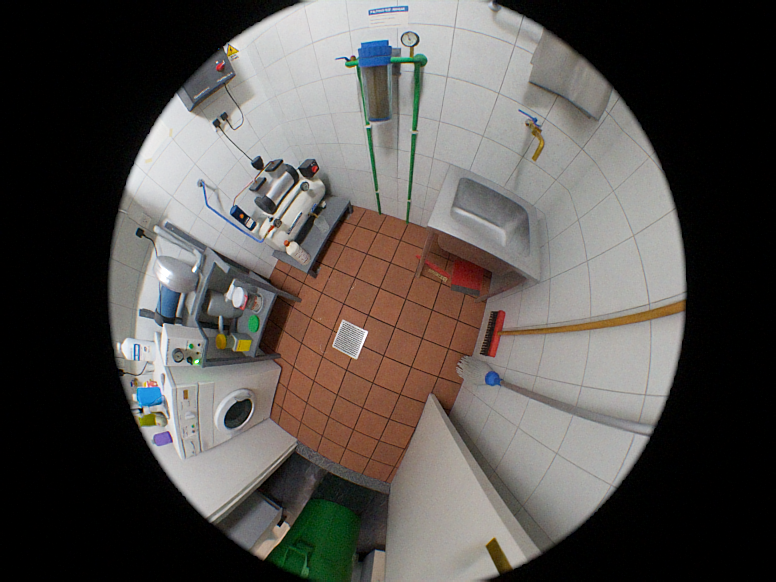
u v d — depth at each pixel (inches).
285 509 19.14
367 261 45.36
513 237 27.05
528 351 19.59
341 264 45.18
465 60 6.90
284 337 39.75
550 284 18.95
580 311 11.75
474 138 18.20
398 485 23.33
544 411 11.40
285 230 31.89
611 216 7.07
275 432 28.89
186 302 15.02
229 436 15.22
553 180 16.04
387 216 49.31
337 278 44.14
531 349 19.08
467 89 11.02
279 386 35.89
